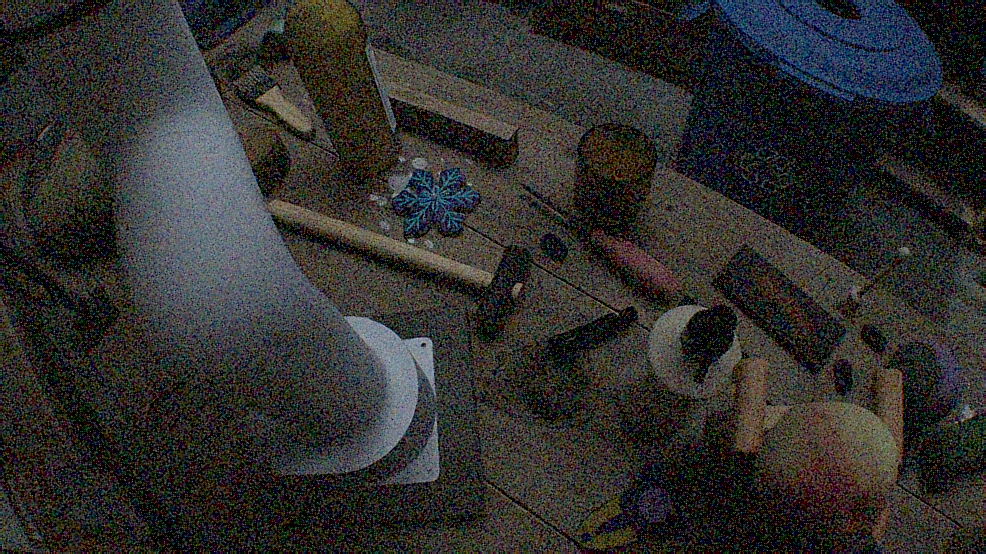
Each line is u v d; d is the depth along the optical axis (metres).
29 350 0.304
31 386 0.276
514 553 0.372
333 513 0.386
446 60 1.927
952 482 0.329
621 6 1.570
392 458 0.348
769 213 1.153
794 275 0.449
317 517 0.386
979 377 0.365
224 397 0.215
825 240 1.363
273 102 0.636
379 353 0.363
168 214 0.179
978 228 1.176
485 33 1.988
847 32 0.750
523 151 0.558
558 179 0.534
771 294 0.431
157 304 0.165
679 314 0.314
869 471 0.190
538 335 0.456
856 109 0.761
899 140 1.381
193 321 0.167
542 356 0.445
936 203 1.255
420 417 0.362
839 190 1.045
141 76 0.190
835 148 0.886
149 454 0.436
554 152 0.552
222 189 0.198
